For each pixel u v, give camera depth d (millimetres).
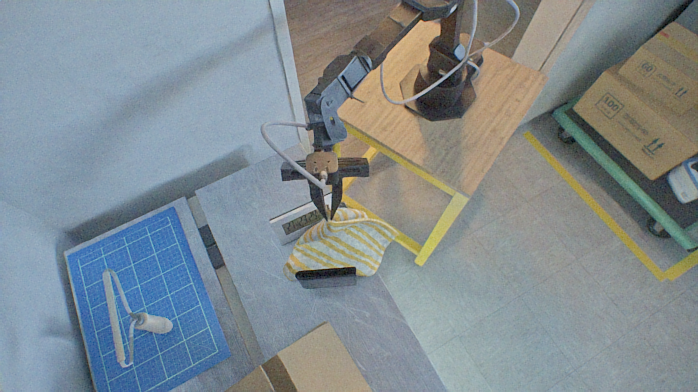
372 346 707
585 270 1535
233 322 731
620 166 1552
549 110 1893
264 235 808
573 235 1602
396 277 1535
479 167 940
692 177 1406
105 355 706
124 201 908
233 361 700
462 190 913
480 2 1800
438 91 961
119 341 539
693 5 1511
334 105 578
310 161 538
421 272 1543
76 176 770
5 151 647
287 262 751
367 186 1721
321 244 780
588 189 1696
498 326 1446
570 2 1261
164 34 619
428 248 1333
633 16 1439
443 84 954
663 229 1534
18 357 586
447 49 875
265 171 878
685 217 1449
